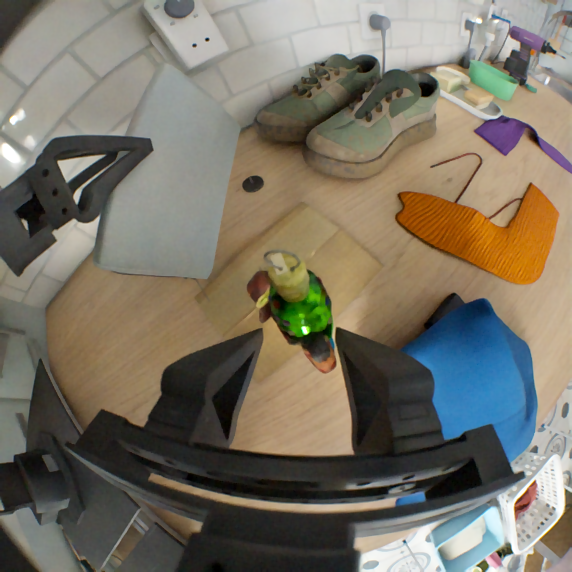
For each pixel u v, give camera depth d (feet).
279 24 0.486
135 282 1.060
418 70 0.698
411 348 0.460
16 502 0.467
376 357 0.245
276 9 0.399
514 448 0.194
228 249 0.890
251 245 0.840
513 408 0.223
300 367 0.672
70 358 1.169
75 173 0.855
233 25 0.471
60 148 0.222
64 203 0.279
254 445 0.653
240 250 0.867
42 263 1.164
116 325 1.042
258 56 0.662
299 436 0.609
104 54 0.416
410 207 0.618
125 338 0.994
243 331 0.765
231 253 0.879
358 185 0.737
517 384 0.223
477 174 0.488
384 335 0.589
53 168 0.231
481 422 0.296
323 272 0.707
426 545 1.235
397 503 0.372
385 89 0.466
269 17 0.444
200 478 0.221
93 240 1.286
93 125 0.696
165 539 0.527
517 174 0.352
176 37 0.405
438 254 0.554
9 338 1.462
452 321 0.400
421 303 0.556
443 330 0.410
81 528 0.691
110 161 0.475
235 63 0.679
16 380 2.056
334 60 0.567
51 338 1.347
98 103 0.614
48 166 0.222
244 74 0.752
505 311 0.382
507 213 0.401
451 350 0.377
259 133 0.912
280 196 0.863
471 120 0.493
